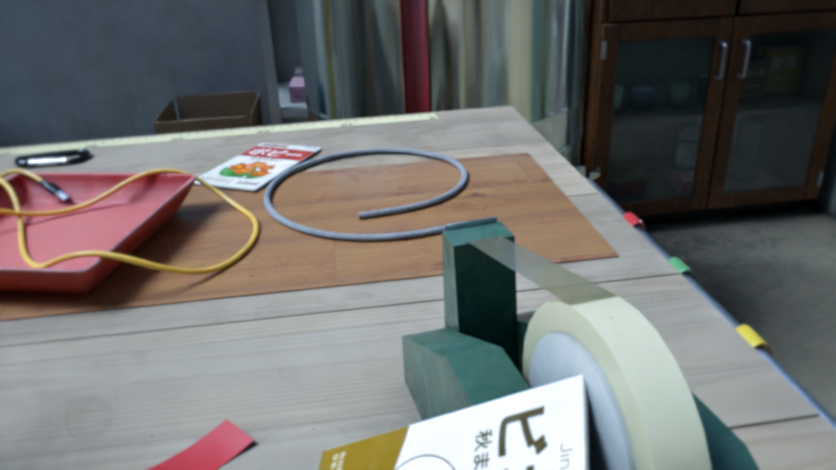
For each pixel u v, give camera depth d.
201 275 0.501
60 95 2.246
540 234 0.537
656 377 0.205
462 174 0.648
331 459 0.288
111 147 0.792
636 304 0.442
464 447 0.241
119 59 2.222
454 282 0.341
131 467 0.330
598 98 2.017
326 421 0.355
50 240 0.546
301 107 1.987
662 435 0.197
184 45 2.231
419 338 0.349
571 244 0.520
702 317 0.425
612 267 0.487
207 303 0.467
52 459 0.337
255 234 0.550
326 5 1.280
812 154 2.204
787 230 2.213
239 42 2.251
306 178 0.670
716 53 2.004
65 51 2.189
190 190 0.655
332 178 0.667
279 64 2.261
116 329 0.442
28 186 0.628
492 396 0.259
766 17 1.976
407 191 0.629
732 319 0.518
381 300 0.461
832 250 2.079
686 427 0.199
